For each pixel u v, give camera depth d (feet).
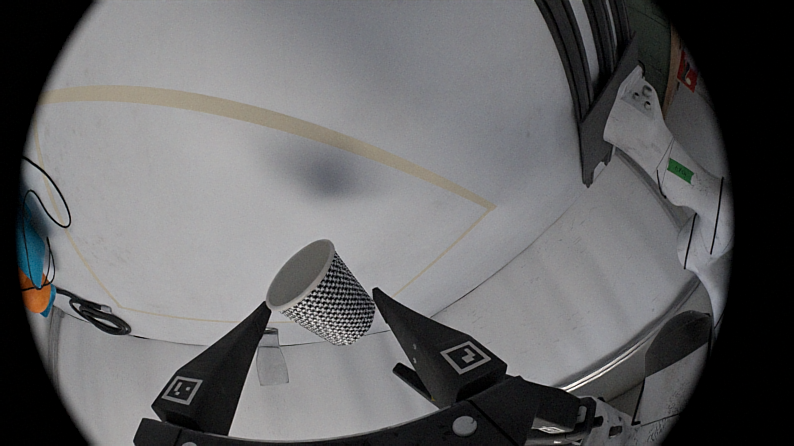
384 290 1.637
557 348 1.770
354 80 0.463
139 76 0.202
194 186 0.505
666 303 0.612
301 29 0.324
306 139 0.550
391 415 2.190
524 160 0.935
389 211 0.911
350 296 0.427
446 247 1.395
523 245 2.222
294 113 0.480
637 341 0.825
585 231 1.756
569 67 0.476
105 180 0.296
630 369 1.861
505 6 0.329
